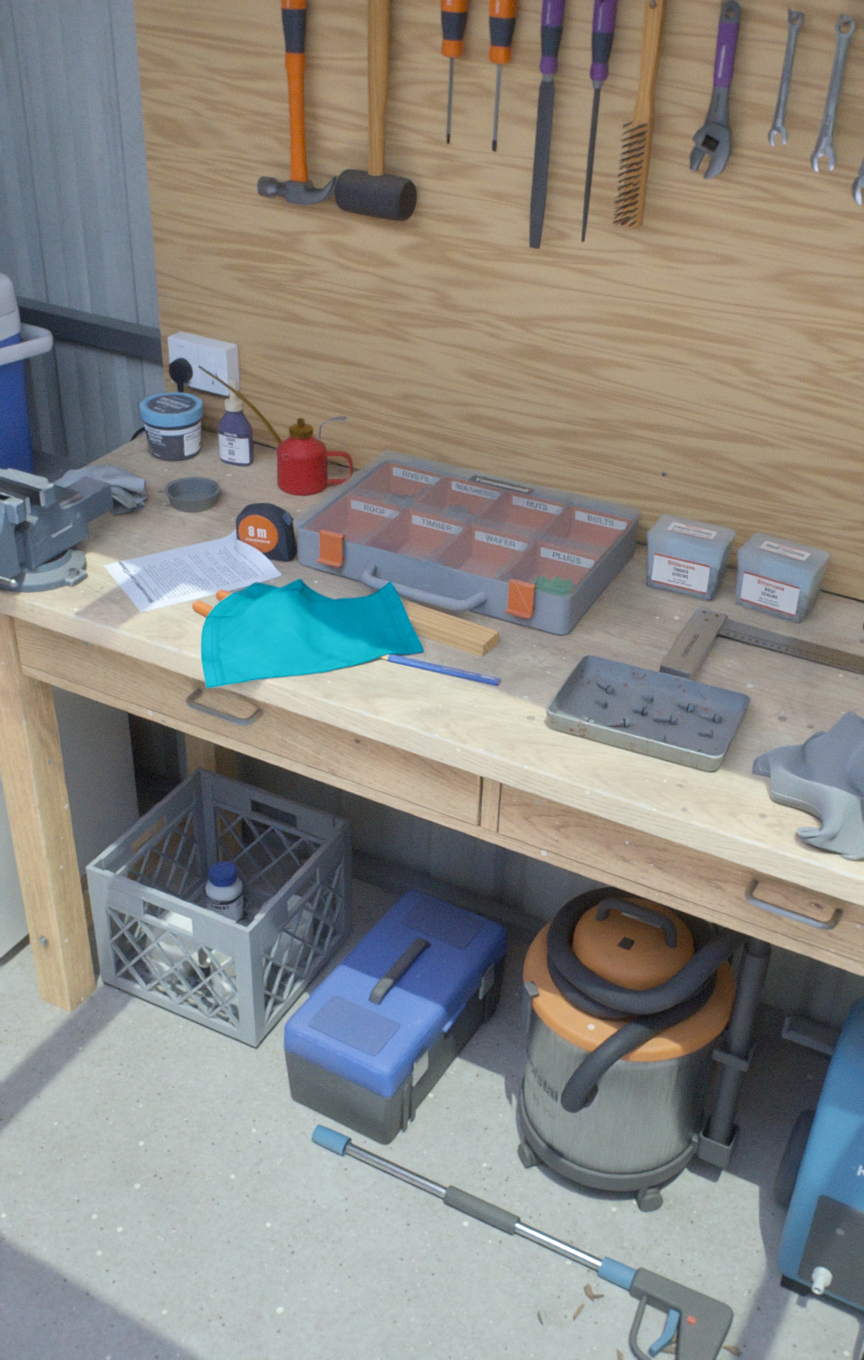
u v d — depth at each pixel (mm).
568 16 1836
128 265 2454
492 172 1987
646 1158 2173
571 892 2658
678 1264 2157
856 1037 1943
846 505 1977
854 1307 2106
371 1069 2232
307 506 2231
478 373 2152
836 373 1895
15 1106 2364
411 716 1762
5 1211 2197
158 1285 2100
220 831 2828
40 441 2743
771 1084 2453
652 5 1731
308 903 2649
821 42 1710
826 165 1775
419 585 1990
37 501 1932
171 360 2376
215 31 2084
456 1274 2131
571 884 2648
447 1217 2212
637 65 1825
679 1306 2064
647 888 1769
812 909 1659
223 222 2238
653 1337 2057
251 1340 2033
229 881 2669
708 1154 2218
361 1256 2151
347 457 2248
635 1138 2140
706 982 2051
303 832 2633
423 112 1992
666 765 1694
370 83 1957
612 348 2030
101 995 2576
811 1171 1982
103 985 2597
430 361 2182
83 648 2051
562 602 1899
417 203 2064
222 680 1825
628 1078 2062
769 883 1671
